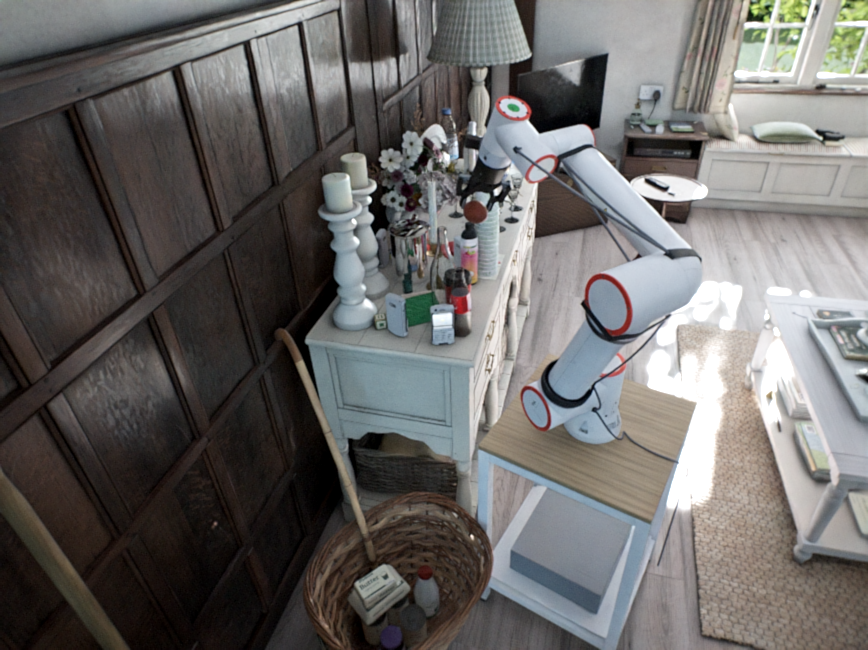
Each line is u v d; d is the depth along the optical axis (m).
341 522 2.168
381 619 1.634
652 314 1.006
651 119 4.055
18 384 0.896
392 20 2.221
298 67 1.589
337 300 1.824
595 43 3.960
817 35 3.850
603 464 1.415
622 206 1.149
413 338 1.638
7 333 0.857
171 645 1.350
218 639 1.549
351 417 1.826
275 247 1.591
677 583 1.915
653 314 1.008
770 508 2.124
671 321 3.143
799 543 1.899
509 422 1.547
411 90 2.514
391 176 1.930
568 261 3.741
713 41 3.704
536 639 1.786
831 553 1.870
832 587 1.869
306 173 1.682
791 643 1.732
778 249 3.753
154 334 1.167
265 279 1.562
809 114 4.101
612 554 1.739
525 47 2.334
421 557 1.832
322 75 1.733
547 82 3.645
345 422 1.851
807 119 4.121
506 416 1.566
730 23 3.564
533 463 1.427
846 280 3.410
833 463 1.686
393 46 2.264
